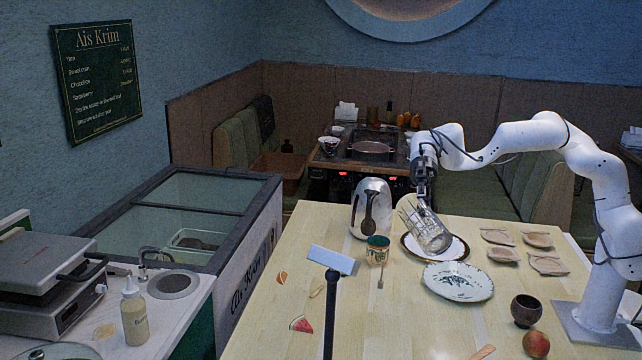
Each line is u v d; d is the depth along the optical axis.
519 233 1.939
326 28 3.833
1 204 1.438
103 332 1.231
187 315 1.310
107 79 1.866
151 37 2.210
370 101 3.988
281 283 1.524
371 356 1.239
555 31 3.498
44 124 1.583
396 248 1.779
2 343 1.178
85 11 1.731
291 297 1.464
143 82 2.180
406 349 1.269
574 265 1.719
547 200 2.717
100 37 1.796
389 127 3.753
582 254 1.804
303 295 1.476
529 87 3.662
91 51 1.751
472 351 1.273
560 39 3.513
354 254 1.724
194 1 2.628
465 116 3.908
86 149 1.817
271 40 3.943
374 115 3.859
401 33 3.688
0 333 1.211
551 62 3.585
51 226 1.666
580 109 3.664
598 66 3.543
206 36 2.839
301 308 1.415
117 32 1.901
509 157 3.497
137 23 2.081
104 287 1.307
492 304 1.476
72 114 1.682
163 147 2.438
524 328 1.366
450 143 1.256
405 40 3.704
